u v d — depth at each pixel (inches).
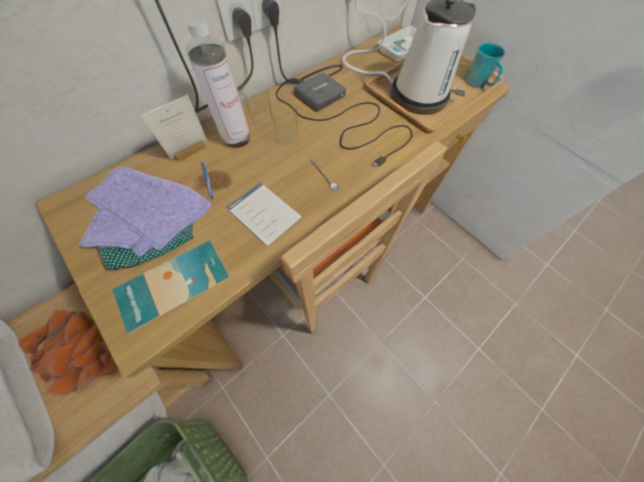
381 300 51.43
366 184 26.50
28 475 22.57
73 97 21.30
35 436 25.65
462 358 47.25
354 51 35.98
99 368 27.27
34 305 31.81
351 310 50.42
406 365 46.47
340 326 49.05
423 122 30.49
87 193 25.05
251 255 22.76
